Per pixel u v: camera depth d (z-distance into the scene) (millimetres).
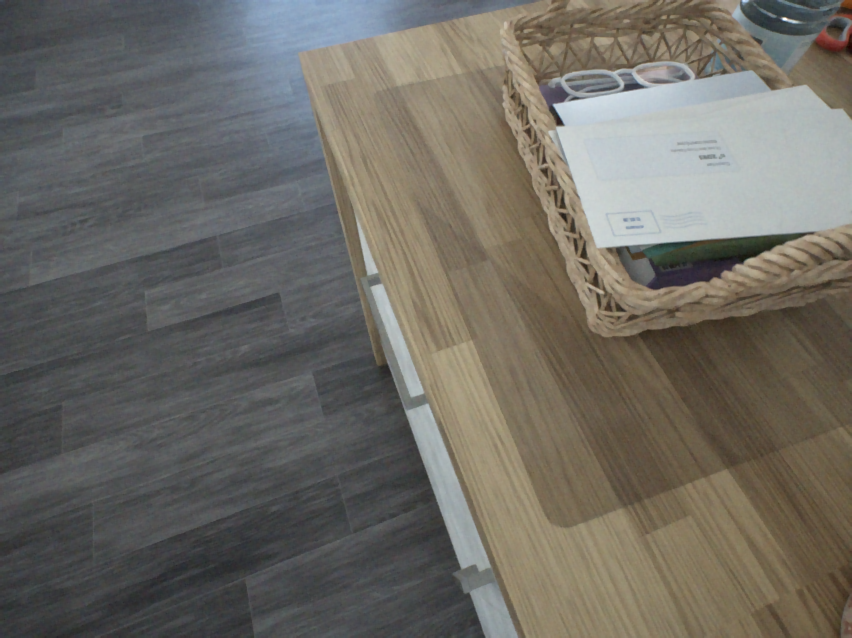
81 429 1207
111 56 1994
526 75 358
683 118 332
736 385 325
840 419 313
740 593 264
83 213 1565
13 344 1326
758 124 323
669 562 271
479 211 402
